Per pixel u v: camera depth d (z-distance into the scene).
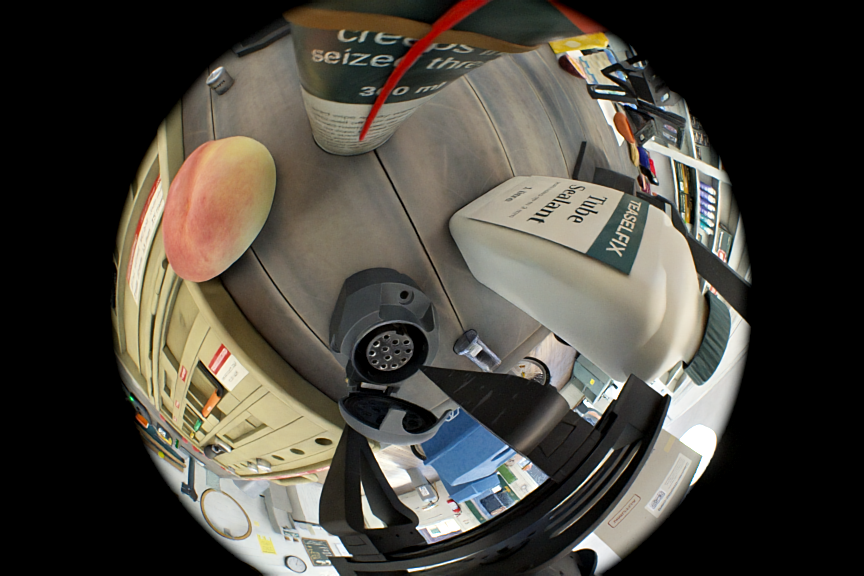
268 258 0.108
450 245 0.160
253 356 0.098
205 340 0.073
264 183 0.058
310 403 0.133
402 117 0.060
